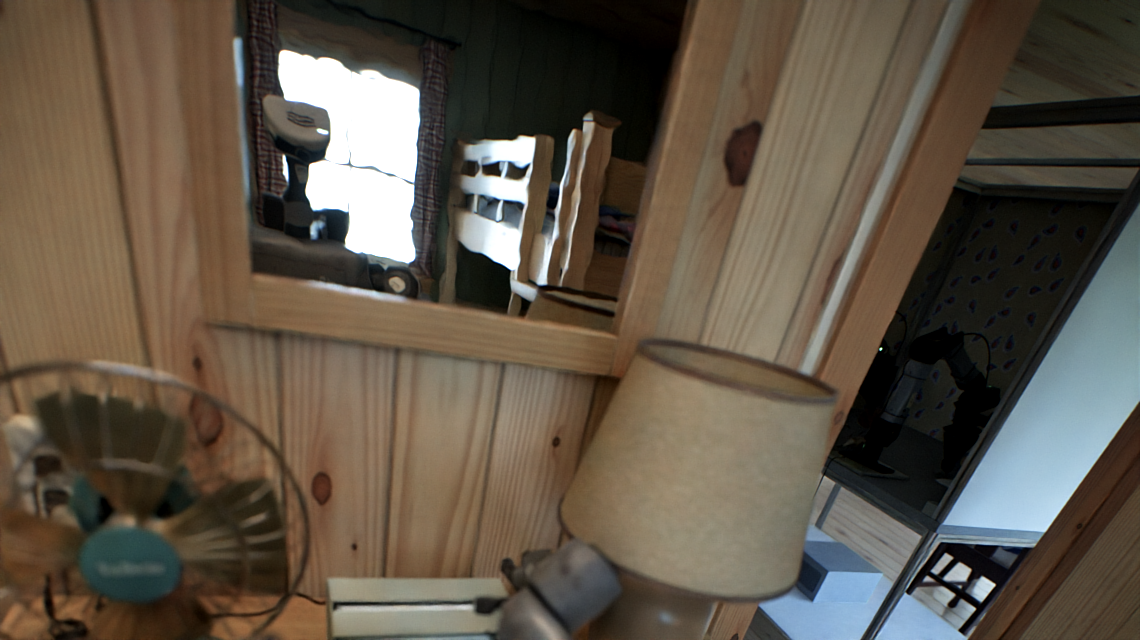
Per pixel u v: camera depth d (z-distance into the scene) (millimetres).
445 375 768
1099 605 1323
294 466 783
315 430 764
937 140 749
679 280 778
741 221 757
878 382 2274
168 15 531
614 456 649
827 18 660
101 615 525
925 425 2957
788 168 736
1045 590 1453
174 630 580
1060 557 1416
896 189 780
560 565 571
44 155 560
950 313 2835
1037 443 1702
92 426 459
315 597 901
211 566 512
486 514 897
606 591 575
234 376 705
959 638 2714
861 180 767
